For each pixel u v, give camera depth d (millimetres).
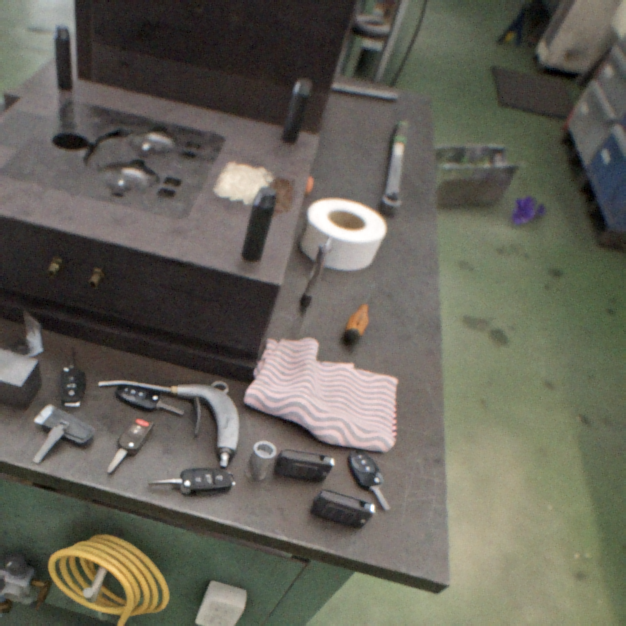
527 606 1471
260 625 1004
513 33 4348
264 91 1006
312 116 1019
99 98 853
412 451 726
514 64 4114
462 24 4572
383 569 624
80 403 701
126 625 1204
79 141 785
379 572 632
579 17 3766
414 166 1217
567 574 1544
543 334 2188
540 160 3157
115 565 790
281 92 1001
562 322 2250
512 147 3220
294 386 724
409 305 914
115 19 975
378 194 1124
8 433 670
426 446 734
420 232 1055
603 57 3160
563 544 1603
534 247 2577
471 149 2692
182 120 841
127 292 690
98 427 691
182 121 839
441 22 4538
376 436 706
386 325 876
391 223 1063
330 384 772
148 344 753
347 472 693
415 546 640
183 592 969
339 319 871
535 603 1479
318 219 931
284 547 641
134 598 859
